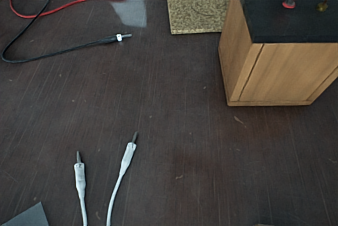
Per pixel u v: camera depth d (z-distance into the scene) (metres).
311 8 0.222
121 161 0.266
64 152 0.272
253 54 0.221
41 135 0.285
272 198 0.242
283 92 0.277
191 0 0.421
